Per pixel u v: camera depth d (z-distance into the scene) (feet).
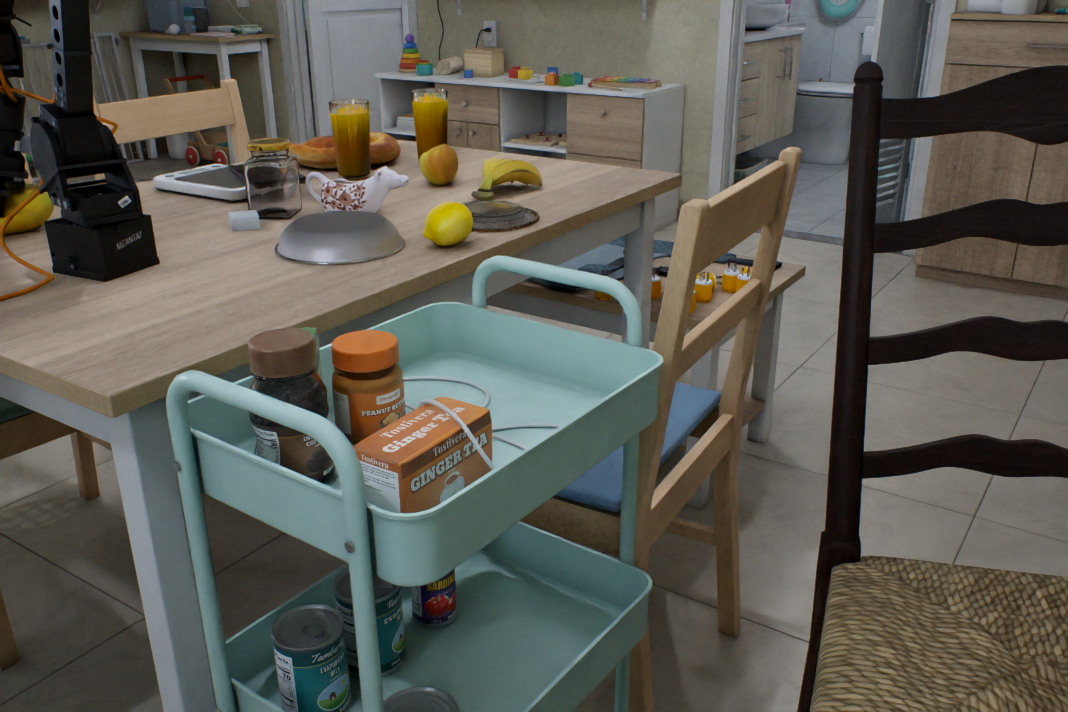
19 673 5.265
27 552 6.355
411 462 2.568
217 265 4.105
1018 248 11.000
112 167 3.999
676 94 13.574
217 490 2.822
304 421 2.357
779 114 16.351
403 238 4.502
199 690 3.572
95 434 3.272
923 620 3.186
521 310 7.182
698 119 13.830
